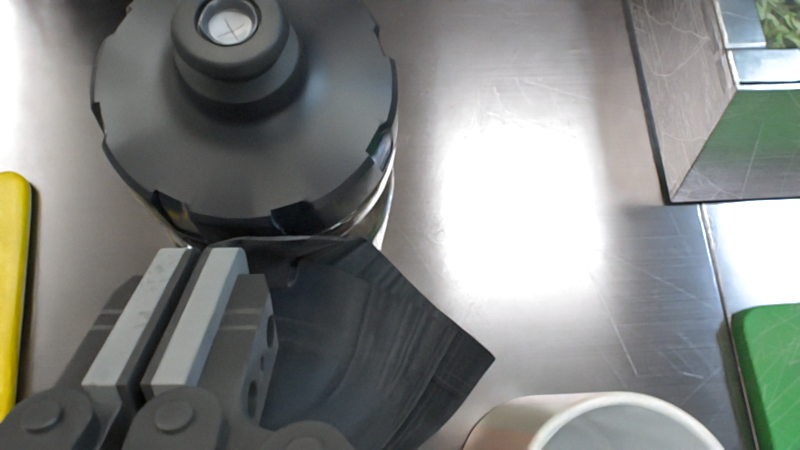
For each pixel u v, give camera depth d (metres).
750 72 0.279
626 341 0.314
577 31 0.367
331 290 0.162
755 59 0.281
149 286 0.108
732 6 0.289
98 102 0.129
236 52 0.110
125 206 0.313
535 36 0.364
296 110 0.128
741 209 0.341
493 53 0.358
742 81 0.277
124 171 0.125
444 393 0.266
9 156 0.316
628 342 0.314
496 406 0.299
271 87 0.119
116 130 0.127
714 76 0.291
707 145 0.302
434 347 0.257
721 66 0.286
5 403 0.272
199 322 0.100
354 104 0.132
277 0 0.115
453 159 0.336
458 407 0.275
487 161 0.337
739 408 0.308
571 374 0.306
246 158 0.126
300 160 0.127
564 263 0.323
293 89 0.124
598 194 0.337
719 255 0.332
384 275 0.198
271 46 0.112
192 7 0.112
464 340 0.267
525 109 0.349
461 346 0.267
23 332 0.291
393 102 0.135
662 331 0.317
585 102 0.353
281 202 0.125
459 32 0.360
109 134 0.127
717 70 0.289
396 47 0.354
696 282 0.326
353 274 0.179
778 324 0.310
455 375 0.267
